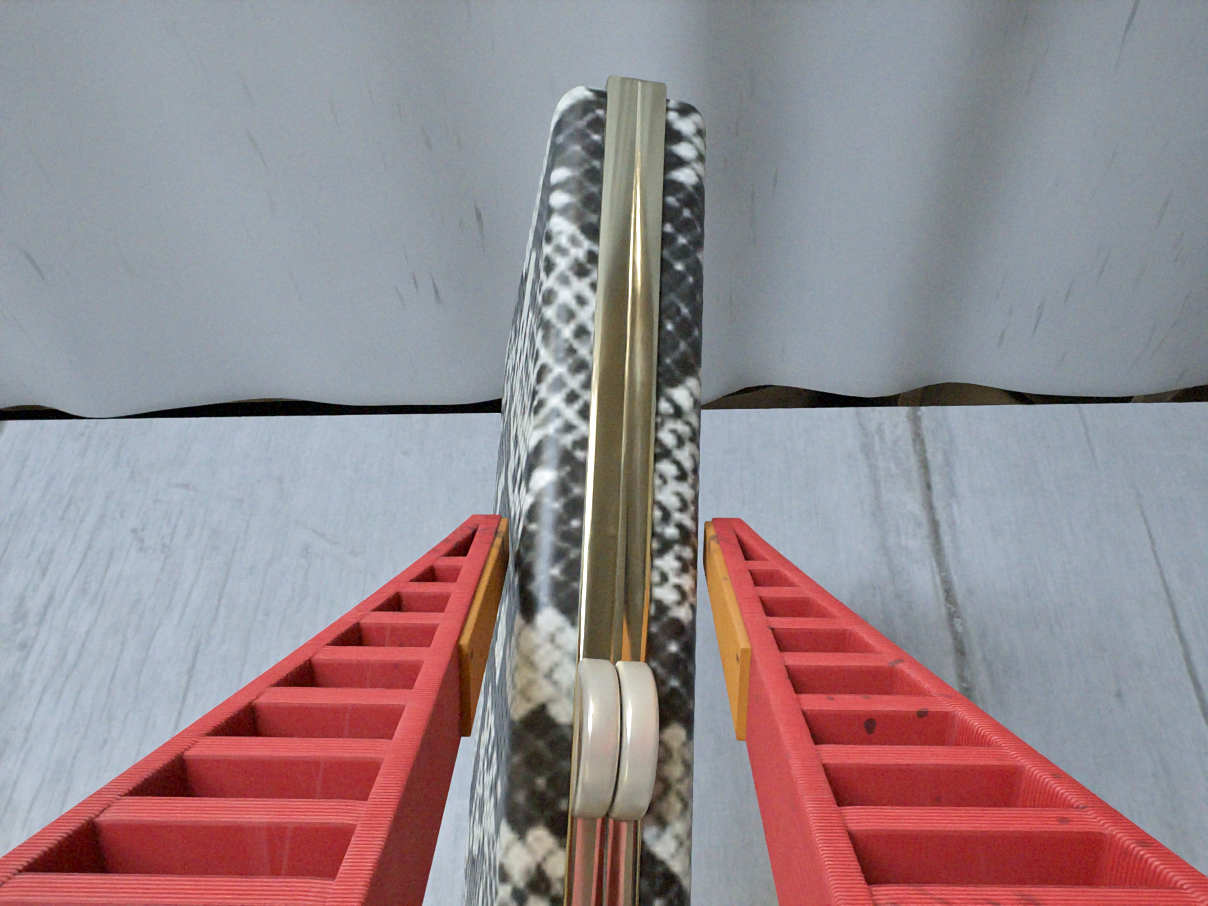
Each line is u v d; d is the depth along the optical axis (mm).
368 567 378
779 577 123
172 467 413
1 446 425
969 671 340
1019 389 409
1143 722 326
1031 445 394
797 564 368
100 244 362
